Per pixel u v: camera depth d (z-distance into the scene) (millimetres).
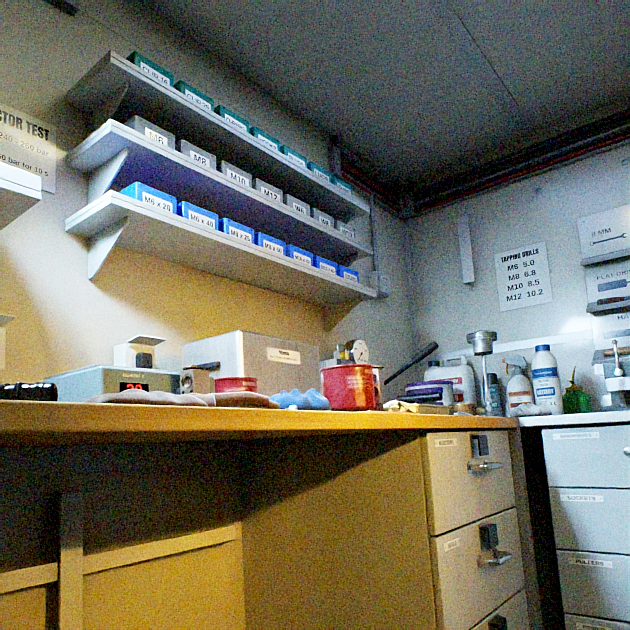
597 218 1978
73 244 1192
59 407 487
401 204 2483
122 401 563
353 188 2193
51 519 1073
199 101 1318
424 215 2473
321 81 1796
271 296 1706
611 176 1970
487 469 1251
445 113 2004
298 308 1809
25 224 1113
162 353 1342
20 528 1025
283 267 1483
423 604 1100
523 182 2182
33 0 1196
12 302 1070
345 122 2032
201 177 1277
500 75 1807
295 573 1330
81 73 1267
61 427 486
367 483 1210
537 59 1737
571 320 2025
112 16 1362
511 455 1525
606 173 1982
